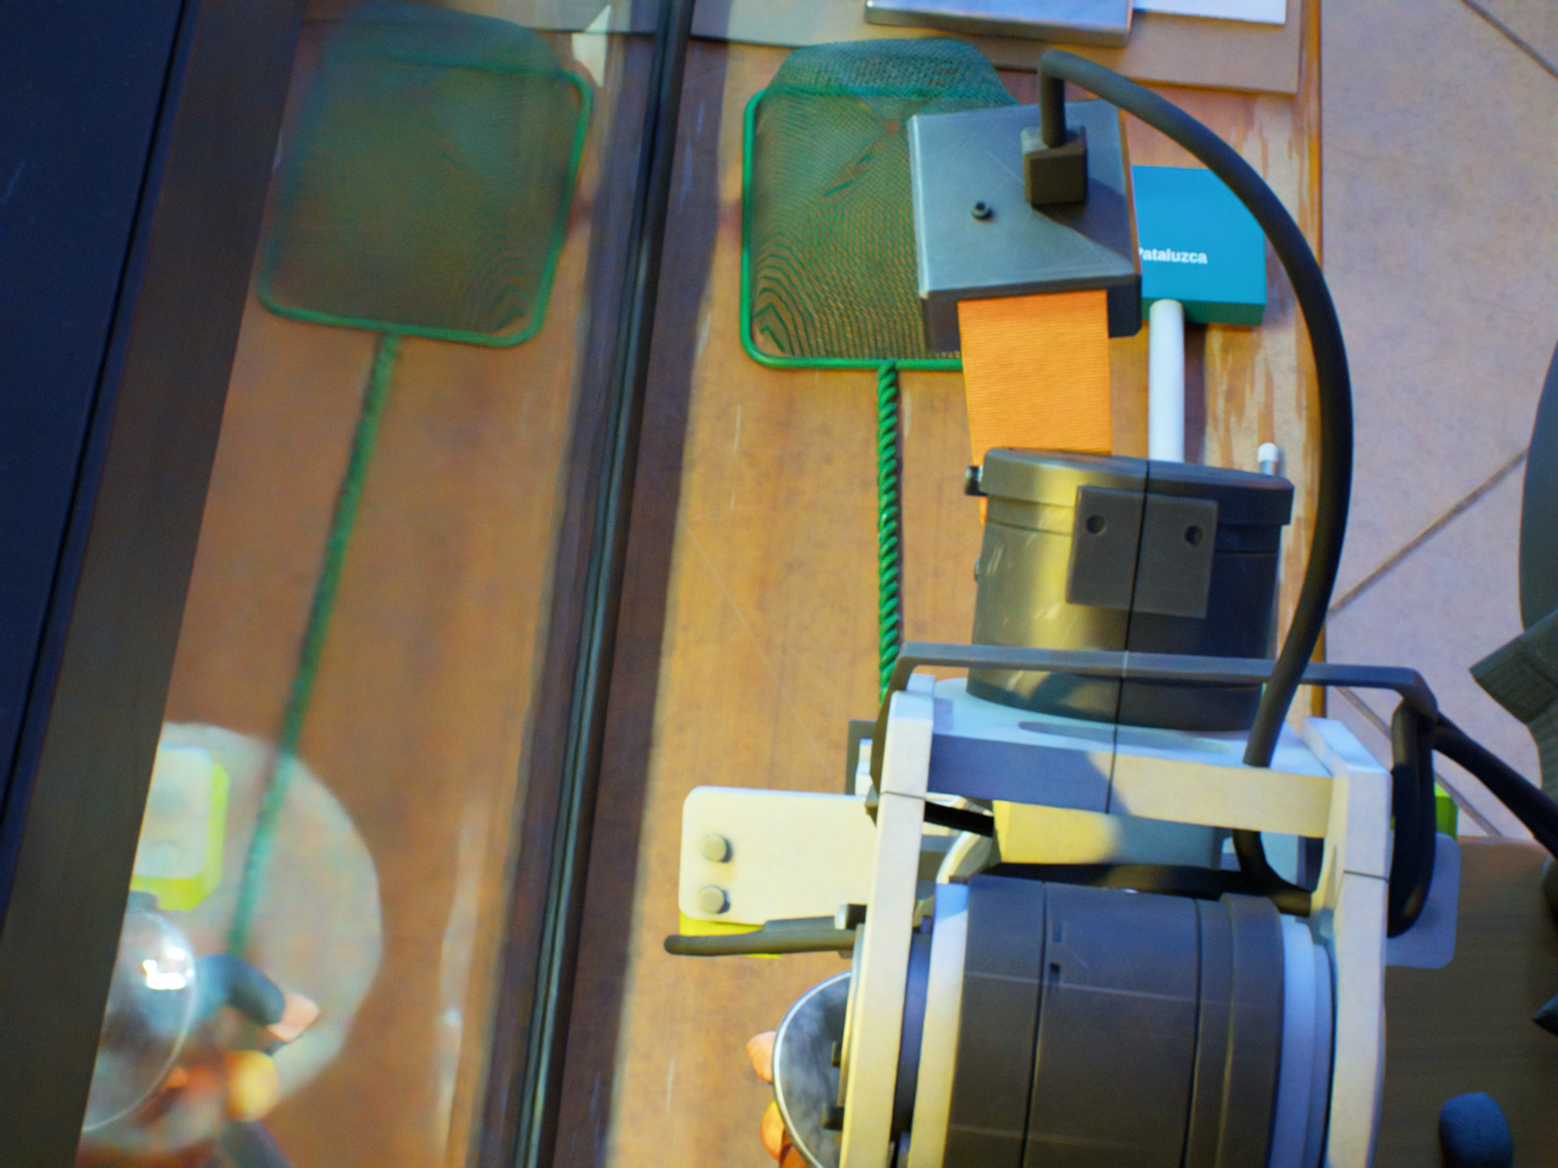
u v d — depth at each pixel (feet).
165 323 1.068
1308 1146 1.526
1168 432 3.429
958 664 1.685
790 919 2.007
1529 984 4.257
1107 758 1.641
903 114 3.720
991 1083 1.516
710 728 3.314
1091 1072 1.513
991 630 1.807
